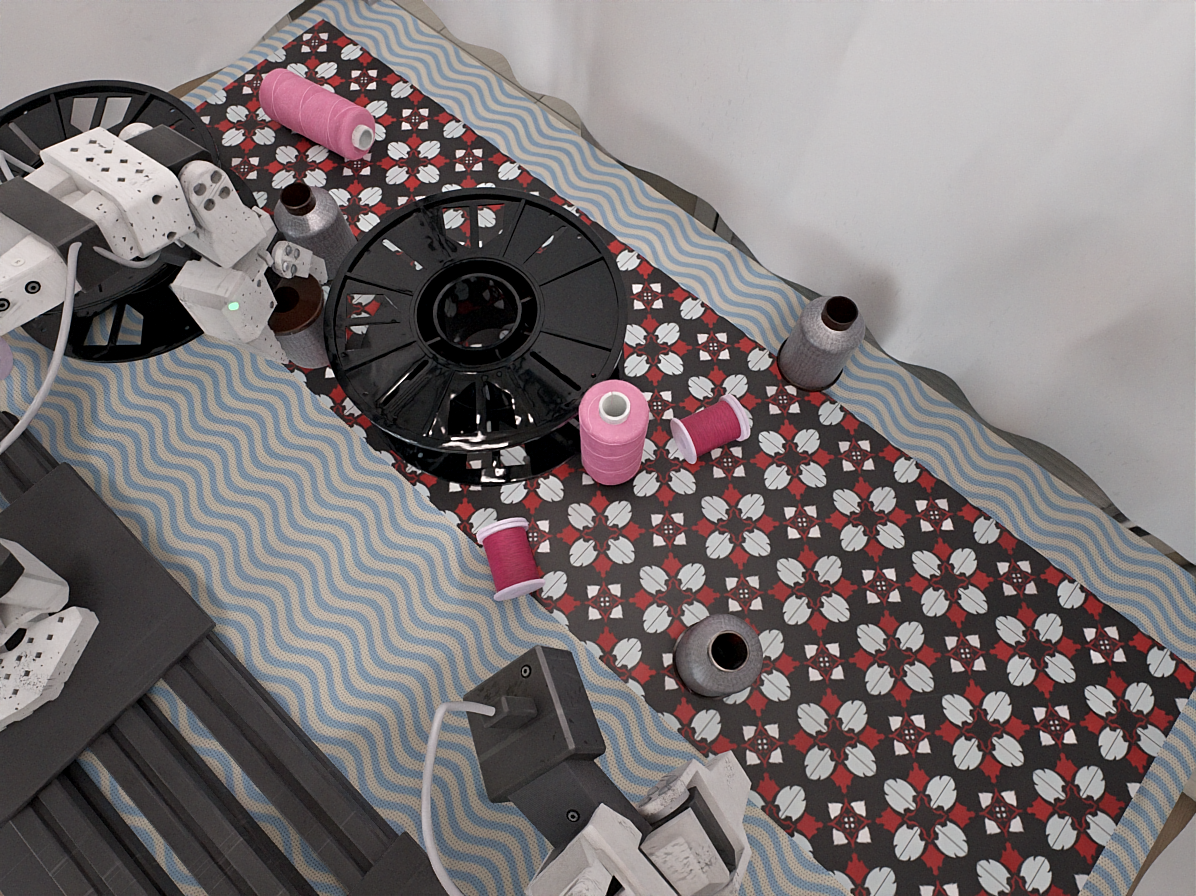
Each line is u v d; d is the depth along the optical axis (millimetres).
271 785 407
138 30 573
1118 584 484
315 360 502
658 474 506
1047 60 327
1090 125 326
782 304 557
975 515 499
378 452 510
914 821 432
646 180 836
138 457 507
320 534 489
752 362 538
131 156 323
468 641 466
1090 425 476
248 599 473
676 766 441
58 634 415
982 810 434
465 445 433
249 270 405
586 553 486
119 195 308
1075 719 453
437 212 496
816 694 456
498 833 427
